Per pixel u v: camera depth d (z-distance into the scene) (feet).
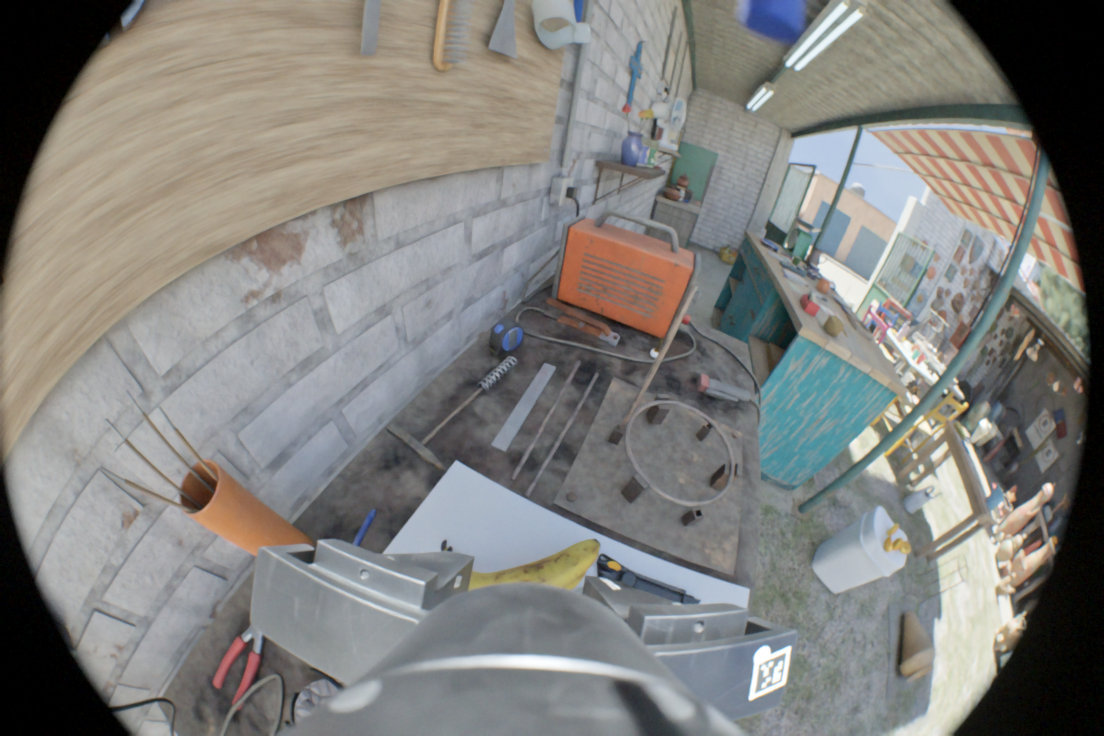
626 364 2.161
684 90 7.696
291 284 0.837
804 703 1.620
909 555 2.943
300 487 1.136
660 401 1.653
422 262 1.425
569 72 1.680
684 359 2.303
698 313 8.867
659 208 10.258
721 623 0.191
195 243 0.429
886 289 10.161
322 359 1.093
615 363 2.154
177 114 0.208
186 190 0.341
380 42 0.562
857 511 4.037
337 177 0.755
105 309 0.223
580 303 2.533
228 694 0.344
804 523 3.953
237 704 0.319
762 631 0.180
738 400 1.987
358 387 1.357
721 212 13.431
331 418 1.243
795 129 8.257
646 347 2.348
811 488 4.507
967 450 2.424
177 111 0.203
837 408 3.210
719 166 12.055
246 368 0.756
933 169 2.326
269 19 0.236
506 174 1.713
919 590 2.243
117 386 0.307
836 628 2.407
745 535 1.270
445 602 0.166
